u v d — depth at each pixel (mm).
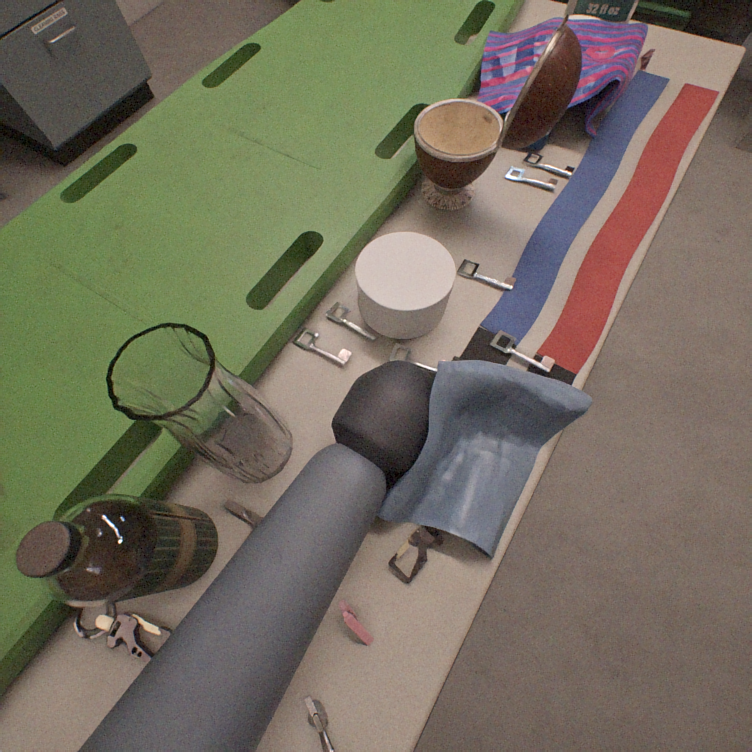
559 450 1162
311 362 467
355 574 375
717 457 1135
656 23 1489
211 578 379
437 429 361
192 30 2134
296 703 337
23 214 521
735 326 1298
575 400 377
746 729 898
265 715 282
